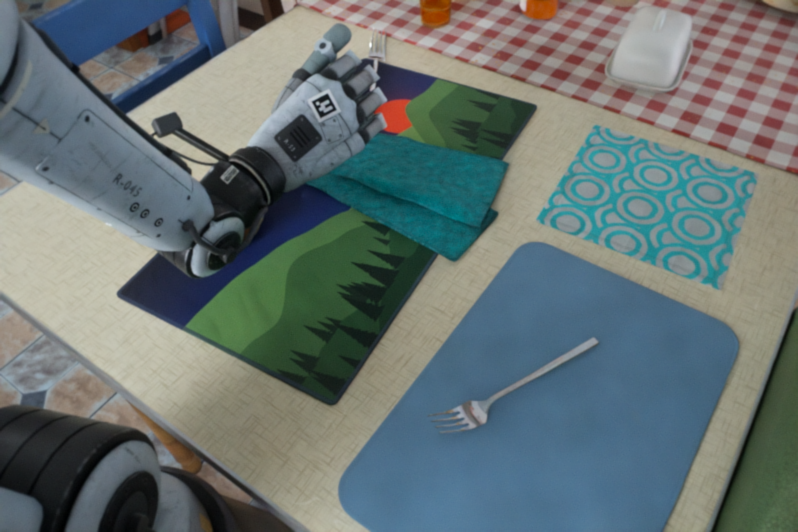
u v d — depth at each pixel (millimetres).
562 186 791
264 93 950
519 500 535
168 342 658
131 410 1447
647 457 556
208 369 635
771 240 721
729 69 949
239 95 949
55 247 754
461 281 698
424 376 618
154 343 658
